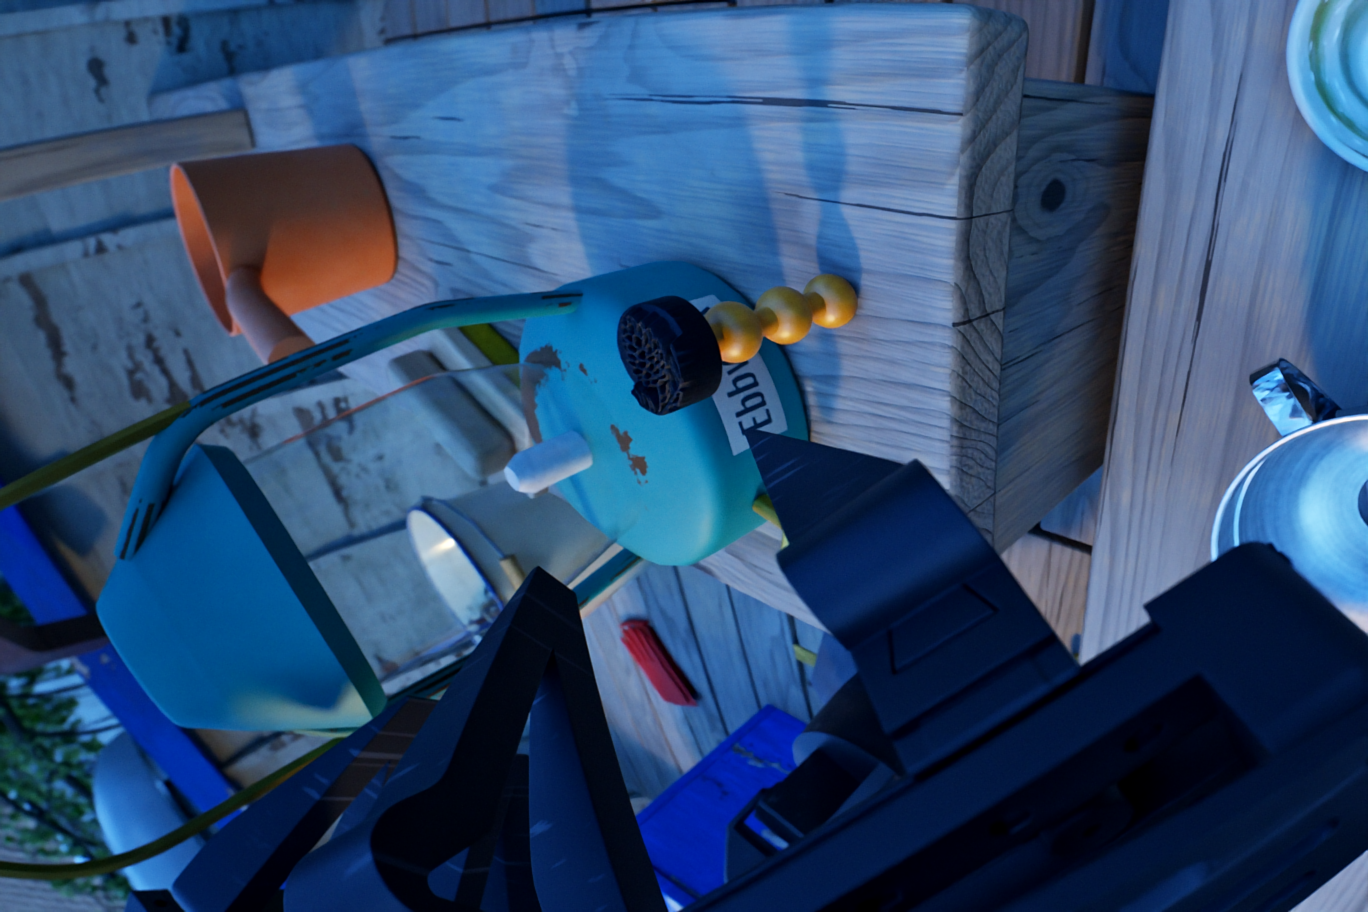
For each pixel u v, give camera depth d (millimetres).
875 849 61
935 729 67
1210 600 71
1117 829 78
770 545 323
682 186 245
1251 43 265
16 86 392
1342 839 76
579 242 282
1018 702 68
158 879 1635
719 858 778
